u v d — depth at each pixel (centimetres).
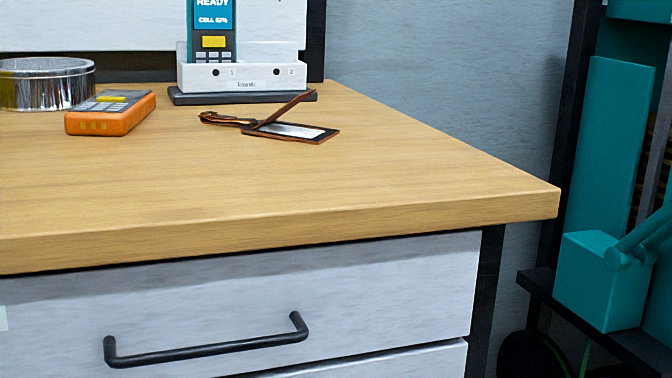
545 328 147.8
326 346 60.5
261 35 110.1
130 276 51.9
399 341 63.3
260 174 63.2
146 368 54.9
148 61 112.2
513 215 61.7
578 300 119.6
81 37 100.5
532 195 61.8
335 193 58.6
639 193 125.2
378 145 75.9
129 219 50.6
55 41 99.4
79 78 88.5
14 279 48.8
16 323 49.9
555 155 136.6
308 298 58.2
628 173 120.9
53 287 50.0
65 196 55.0
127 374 54.5
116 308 52.3
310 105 97.3
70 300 50.8
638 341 112.5
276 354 58.9
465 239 62.2
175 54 113.3
